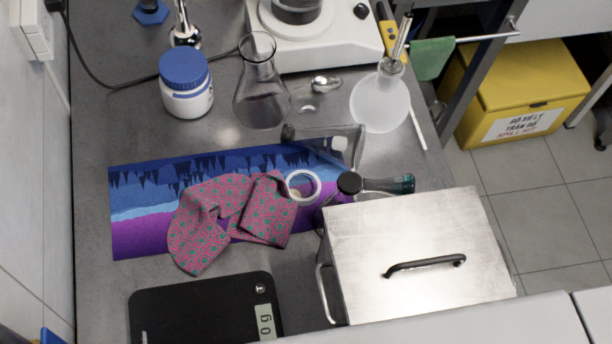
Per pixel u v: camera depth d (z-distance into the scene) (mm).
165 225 877
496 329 331
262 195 866
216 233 846
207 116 976
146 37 1052
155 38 1051
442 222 705
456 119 1646
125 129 958
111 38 1048
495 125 1887
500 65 1857
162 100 988
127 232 870
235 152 941
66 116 962
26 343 505
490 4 1483
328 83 1012
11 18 726
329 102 998
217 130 963
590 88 1827
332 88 1007
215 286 819
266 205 875
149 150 941
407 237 694
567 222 1896
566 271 1815
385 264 677
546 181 1965
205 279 824
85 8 1080
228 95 997
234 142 953
